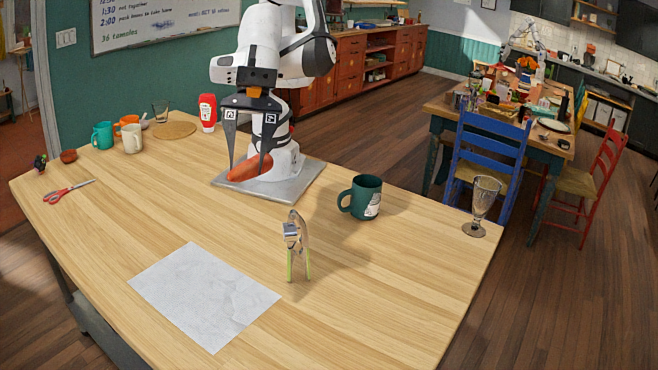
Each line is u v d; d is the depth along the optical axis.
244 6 3.390
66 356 1.430
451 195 2.994
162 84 2.969
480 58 5.984
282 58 0.784
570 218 2.806
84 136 2.493
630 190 3.366
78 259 0.848
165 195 1.139
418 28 5.744
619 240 2.555
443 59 6.360
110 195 1.112
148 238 0.957
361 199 1.068
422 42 6.082
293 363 0.683
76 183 1.156
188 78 3.181
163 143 1.454
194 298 0.800
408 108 4.748
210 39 3.218
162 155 1.365
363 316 0.798
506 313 1.932
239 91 0.700
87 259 0.854
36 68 1.988
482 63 5.816
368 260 0.957
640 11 3.816
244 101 0.699
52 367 1.351
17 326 1.483
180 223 1.026
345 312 0.806
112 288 0.787
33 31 1.858
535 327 1.833
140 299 0.773
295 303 0.818
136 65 2.682
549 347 1.704
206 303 0.792
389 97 5.080
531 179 3.353
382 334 0.758
